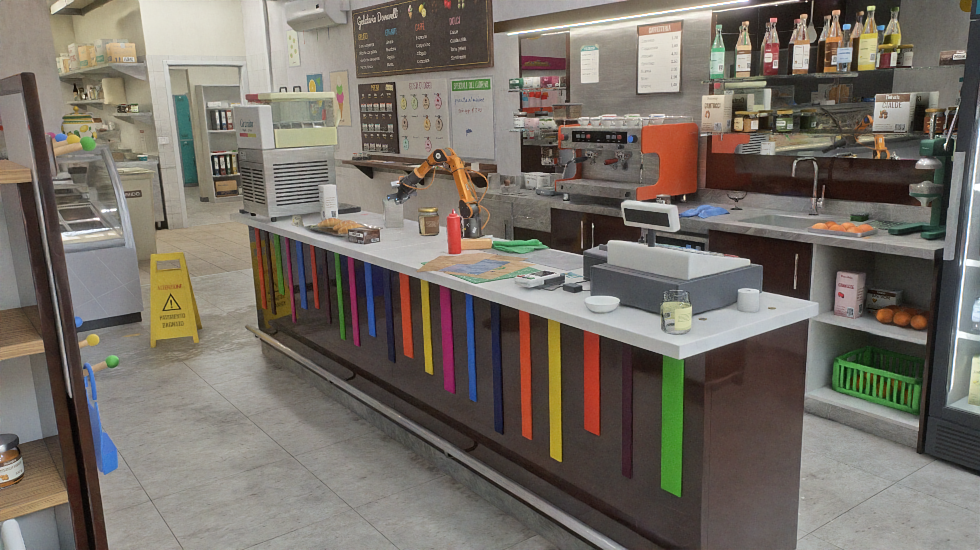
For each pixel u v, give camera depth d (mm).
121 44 9760
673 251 2285
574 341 2502
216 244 9069
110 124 11672
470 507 3049
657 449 2278
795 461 2432
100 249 5591
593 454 2514
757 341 2210
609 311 2312
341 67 8336
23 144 1511
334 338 4046
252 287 6864
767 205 4394
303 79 9156
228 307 6207
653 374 2243
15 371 1812
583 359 2480
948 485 3127
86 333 5616
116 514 3100
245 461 3511
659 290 2261
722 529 2254
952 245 3096
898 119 3620
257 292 4899
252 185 4437
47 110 8100
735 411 2200
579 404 2531
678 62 4728
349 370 3956
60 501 1602
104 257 5605
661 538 2324
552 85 5484
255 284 4906
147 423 3976
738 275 2357
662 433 2243
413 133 7324
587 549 2630
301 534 2902
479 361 2971
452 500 3106
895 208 3831
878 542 2750
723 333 2109
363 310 3717
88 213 6454
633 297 2349
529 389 2729
